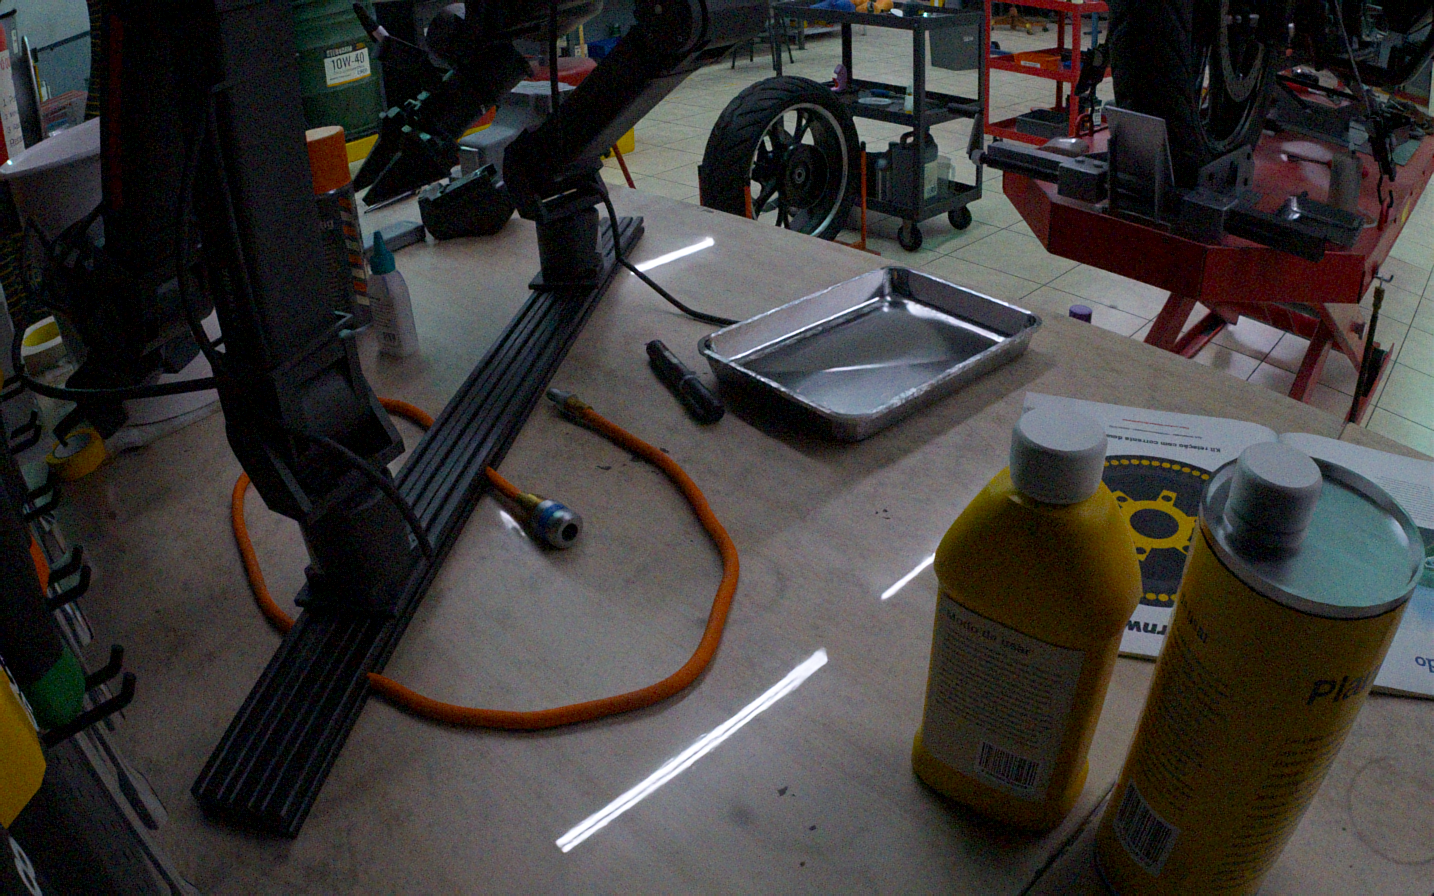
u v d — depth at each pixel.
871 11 3.152
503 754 0.463
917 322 0.860
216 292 0.449
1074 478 0.328
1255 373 2.600
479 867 0.403
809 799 0.433
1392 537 0.278
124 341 0.512
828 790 0.437
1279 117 2.187
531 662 0.520
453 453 0.671
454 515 0.612
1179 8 1.155
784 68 6.882
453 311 0.942
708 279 0.971
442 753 0.463
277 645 0.532
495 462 0.683
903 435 0.702
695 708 0.487
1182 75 1.215
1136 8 1.183
